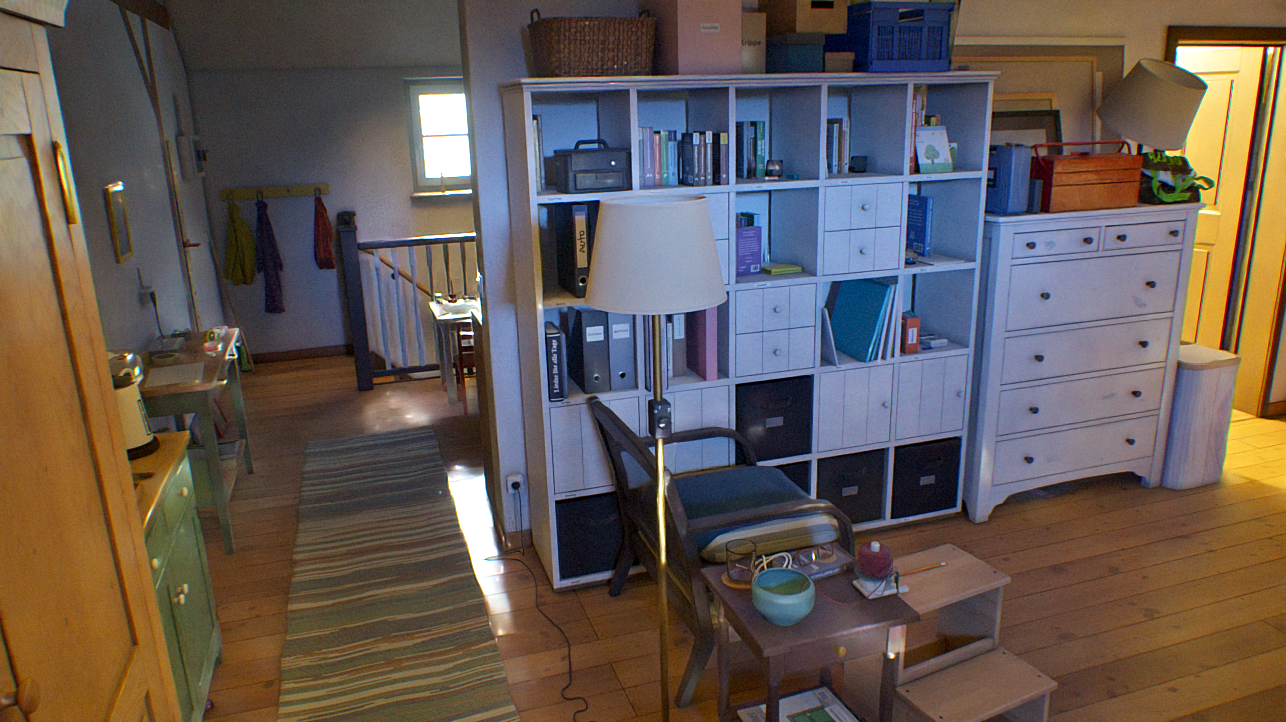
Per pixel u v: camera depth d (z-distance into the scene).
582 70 2.915
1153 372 3.888
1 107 1.065
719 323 3.341
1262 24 4.217
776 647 2.020
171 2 5.454
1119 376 3.831
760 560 2.398
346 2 5.763
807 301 3.328
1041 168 3.510
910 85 3.230
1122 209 3.580
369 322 6.805
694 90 3.318
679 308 1.914
